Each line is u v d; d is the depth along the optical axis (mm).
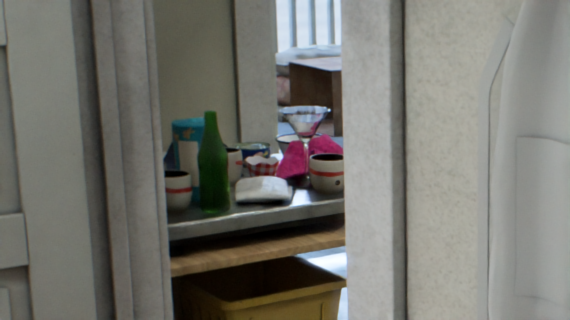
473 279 1503
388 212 1582
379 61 1542
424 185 1548
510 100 1322
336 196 3032
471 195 1479
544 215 1341
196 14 3786
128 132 2448
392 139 1553
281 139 3356
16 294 2356
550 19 1291
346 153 1634
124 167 2459
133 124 2450
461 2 1434
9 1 2222
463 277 1518
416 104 1533
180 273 2777
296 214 2954
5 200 2306
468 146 1468
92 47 2372
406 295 1619
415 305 1607
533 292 1369
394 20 1517
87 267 2410
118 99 2422
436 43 1482
